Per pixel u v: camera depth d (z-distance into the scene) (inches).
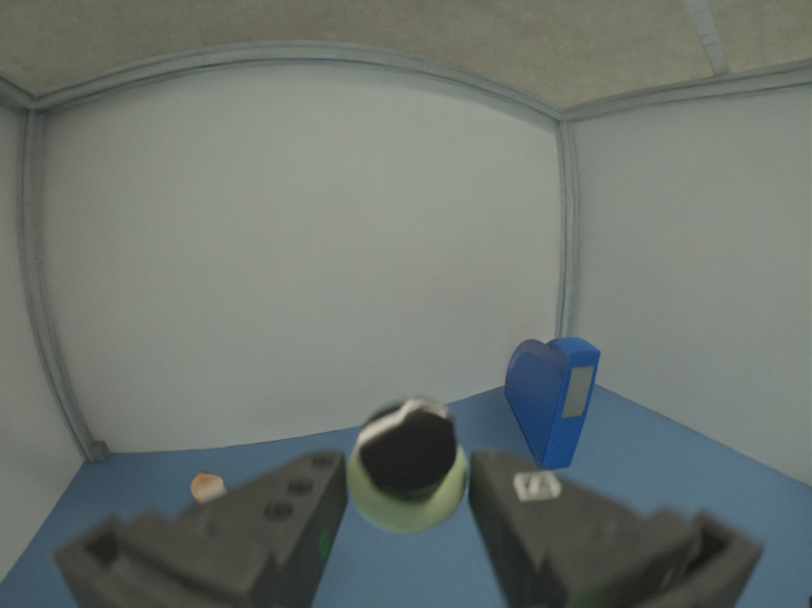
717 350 15.07
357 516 14.76
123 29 17.77
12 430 5.47
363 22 42.14
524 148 25.26
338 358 22.47
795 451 6.65
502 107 23.19
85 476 10.76
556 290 31.20
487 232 25.50
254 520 2.10
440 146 21.79
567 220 28.83
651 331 21.95
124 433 15.29
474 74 19.64
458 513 14.89
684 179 15.63
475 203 24.34
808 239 6.17
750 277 11.53
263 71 14.49
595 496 2.37
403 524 3.52
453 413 26.15
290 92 15.96
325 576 10.31
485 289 26.77
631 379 24.36
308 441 21.93
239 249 17.65
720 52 5.93
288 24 37.95
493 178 24.53
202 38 32.29
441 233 23.67
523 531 2.05
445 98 20.80
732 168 10.82
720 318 14.72
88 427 13.31
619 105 18.01
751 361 11.72
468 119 22.14
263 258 18.53
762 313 10.71
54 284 10.46
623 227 23.38
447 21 42.29
